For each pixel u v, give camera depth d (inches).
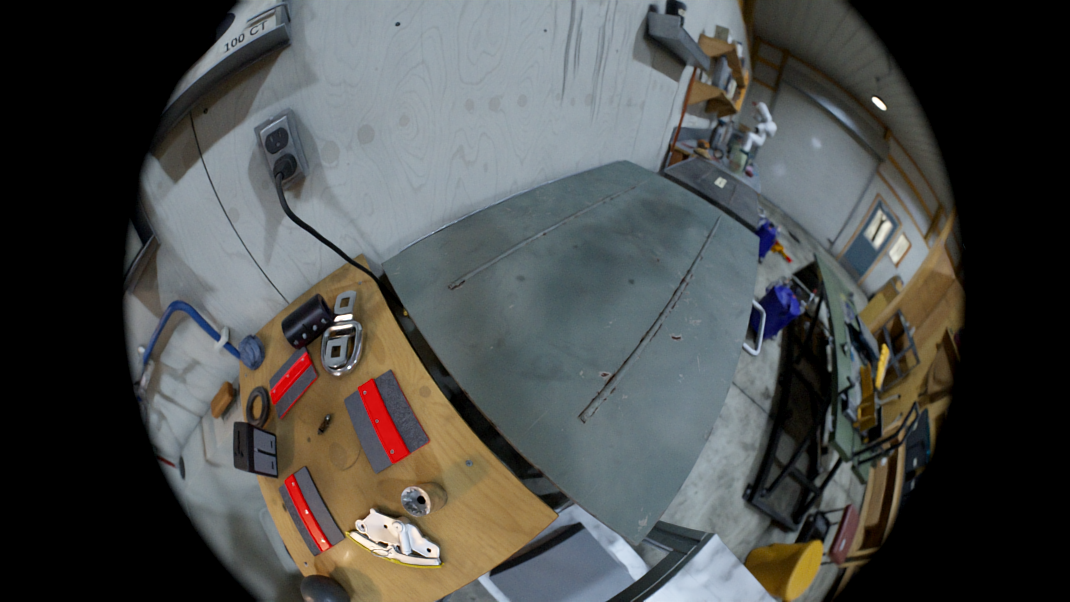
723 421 39.52
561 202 19.26
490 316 11.86
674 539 7.09
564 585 15.40
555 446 8.25
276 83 3.39
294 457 5.53
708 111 49.69
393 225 15.52
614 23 14.36
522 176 22.39
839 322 32.37
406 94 10.04
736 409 41.04
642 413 9.21
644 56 20.65
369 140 10.36
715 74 28.48
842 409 17.63
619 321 12.24
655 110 31.54
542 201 19.13
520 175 22.11
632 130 30.86
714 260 16.53
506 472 7.62
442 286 12.80
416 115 11.55
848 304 38.26
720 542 4.99
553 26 12.01
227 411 5.34
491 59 11.84
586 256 15.19
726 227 20.61
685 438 8.38
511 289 13.04
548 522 6.38
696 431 8.55
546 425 8.78
